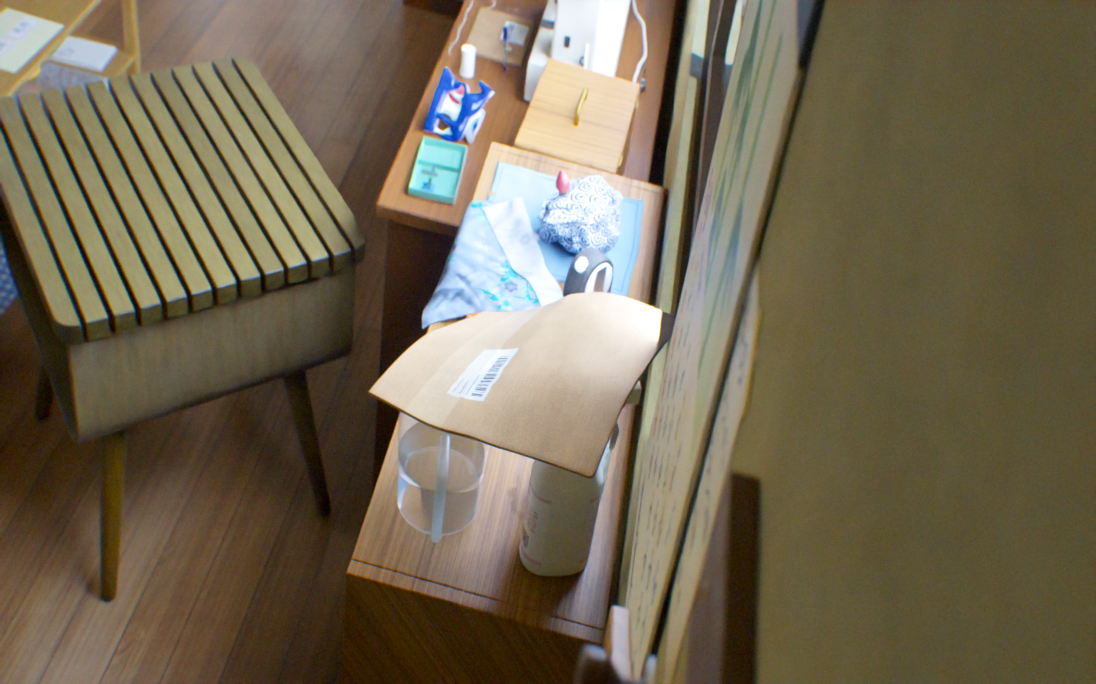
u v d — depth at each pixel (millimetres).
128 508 2498
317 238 2163
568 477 1258
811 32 539
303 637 2353
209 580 2408
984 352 229
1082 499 174
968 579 216
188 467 2600
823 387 380
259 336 2174
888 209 333
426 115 2292
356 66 3848
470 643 1313
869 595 281
